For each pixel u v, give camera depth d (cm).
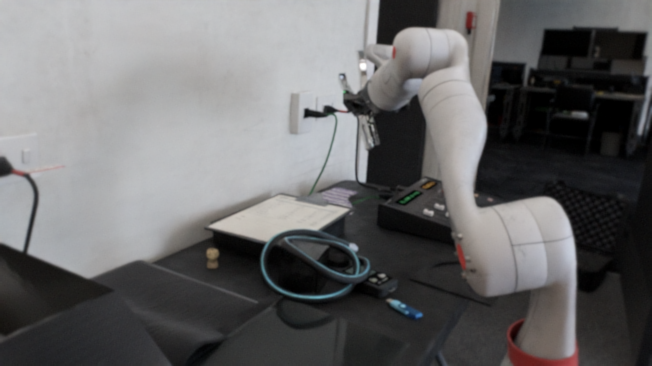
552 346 53.1
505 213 51.1
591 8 826.5
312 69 152.1
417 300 95.8
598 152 654.8
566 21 848.3
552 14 856.6
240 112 126.5
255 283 99.2
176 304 88.8
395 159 298.9
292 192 154.5
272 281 95.4
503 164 557.3
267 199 133.6
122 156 98.0
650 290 199.6
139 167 102.1
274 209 125.7
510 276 49.5
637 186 491.9
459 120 60.0
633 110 637.4
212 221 116.7
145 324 79.4
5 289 61.4
